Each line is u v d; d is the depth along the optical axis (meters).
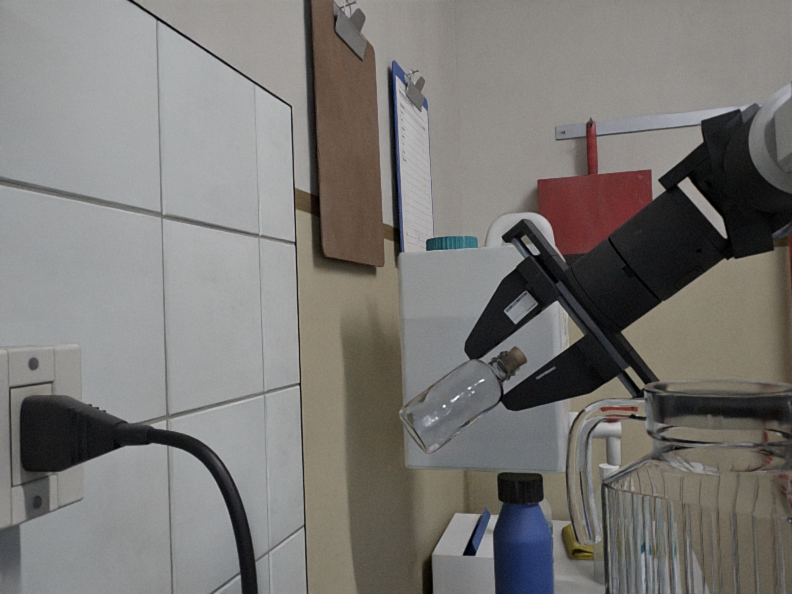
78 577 0.405
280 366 0.672
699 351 1.487
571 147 1.572
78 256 0.416
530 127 1.599
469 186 1.640
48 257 0.393
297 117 0.736
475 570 1.114
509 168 1.612
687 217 0.415
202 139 0.554
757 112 0.344
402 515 1.053
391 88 1.094
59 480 0.334
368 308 0.938
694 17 1.499
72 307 0.409
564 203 1.521
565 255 1.536
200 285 0.543
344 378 0.839
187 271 0.527
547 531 0.854
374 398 0.947
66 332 0.404
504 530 0.853
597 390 1.548
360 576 0.864
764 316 1.451
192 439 0.295
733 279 1.469
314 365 0.752
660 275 0.427
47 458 0.309
